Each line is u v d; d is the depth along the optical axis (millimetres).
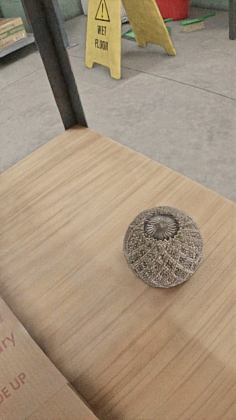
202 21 1752
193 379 308
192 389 301
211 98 1075
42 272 440
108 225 478
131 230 361
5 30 1609
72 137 659
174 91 1149
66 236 478
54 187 559
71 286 417
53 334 373
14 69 1676
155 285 368
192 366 318
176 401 295
